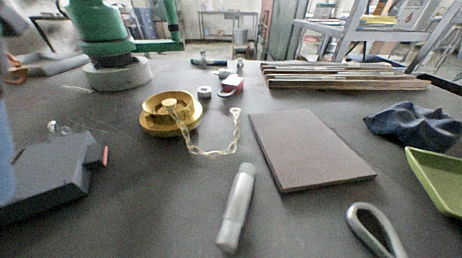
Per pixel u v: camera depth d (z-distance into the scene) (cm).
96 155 18.1
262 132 23.3
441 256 12.4
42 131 24.7
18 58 50.5
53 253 12.5
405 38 67.2
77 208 15.3
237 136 22.2
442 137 20.9
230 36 522.2
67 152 17.6
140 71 37.8
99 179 17.9
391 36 67.0
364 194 16.6
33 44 241.1
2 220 13.5
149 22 449.5
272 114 27.3
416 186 17.3
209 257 12.3
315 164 18.6
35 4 241.9
